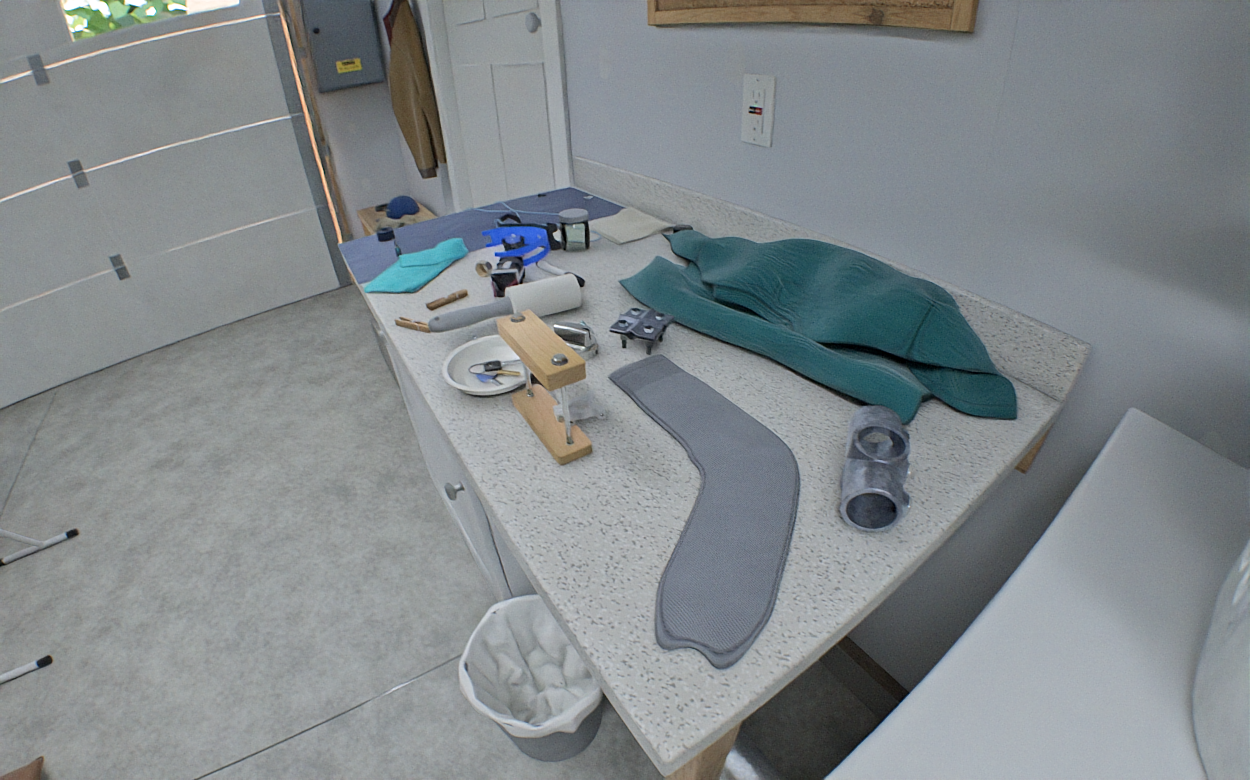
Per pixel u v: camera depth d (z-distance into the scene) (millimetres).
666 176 1092
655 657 362
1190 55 339
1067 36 426
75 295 2331
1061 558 305
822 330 643
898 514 411
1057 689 237
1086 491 349
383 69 2765
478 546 1137
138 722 1065
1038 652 257
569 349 495
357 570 1485
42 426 2144
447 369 645
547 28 1226
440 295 871
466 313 734
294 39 2367
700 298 706
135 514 1666
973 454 504
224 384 2360
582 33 1139
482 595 1413
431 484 1772
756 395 606
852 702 1107
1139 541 305
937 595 847
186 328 2767
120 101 2075
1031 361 578
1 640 1201
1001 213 566
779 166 835
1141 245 442
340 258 3111
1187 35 334
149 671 1183
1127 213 444
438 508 1682
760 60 779
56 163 2019
